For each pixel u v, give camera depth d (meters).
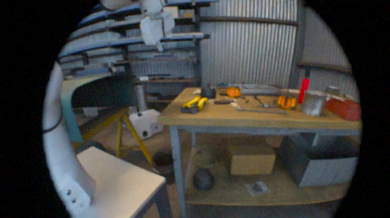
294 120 0.535
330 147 1.182
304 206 1.032
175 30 2.678
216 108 0.671
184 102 0.774
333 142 1.157
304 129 0.588
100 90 1.192
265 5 2.359
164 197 0.451
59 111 0.269
